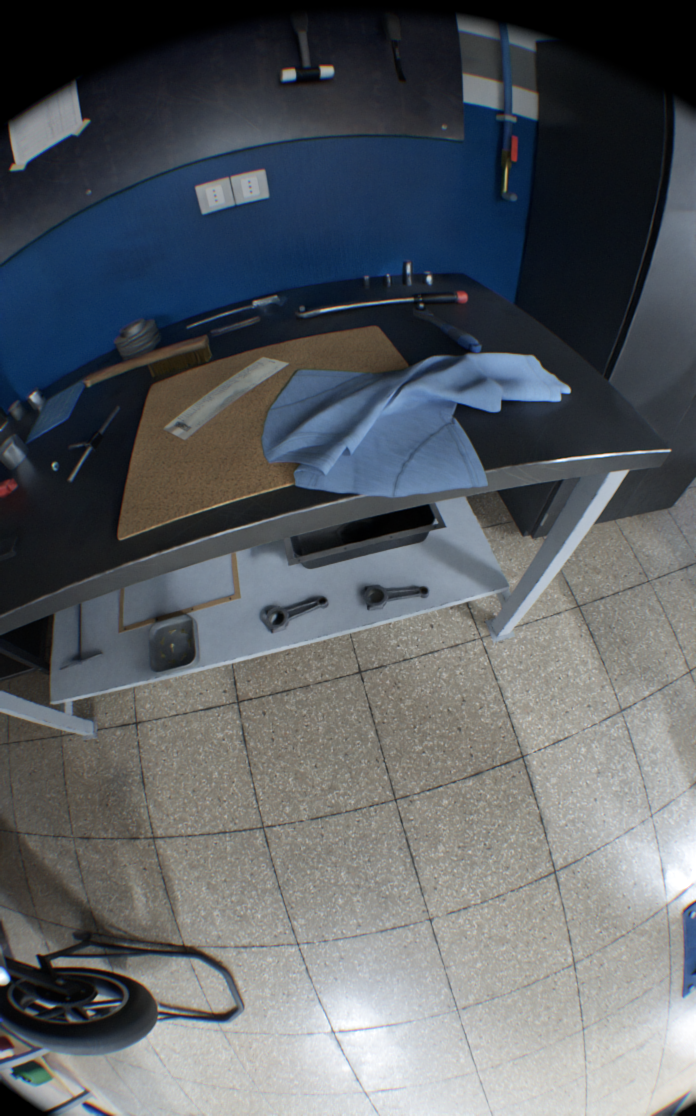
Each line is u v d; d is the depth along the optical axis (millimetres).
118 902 822
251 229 526
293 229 553
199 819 971
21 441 483
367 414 392
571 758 987
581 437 404
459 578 999
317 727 1086
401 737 1061
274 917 834
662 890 727
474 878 862
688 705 1000
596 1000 566
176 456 418
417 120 287
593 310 564
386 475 377
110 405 516
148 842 931
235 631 970
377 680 1138
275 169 392
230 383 482
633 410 437
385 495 371
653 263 340
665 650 1098
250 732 1087
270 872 900
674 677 1051
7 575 371
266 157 356
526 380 435
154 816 970
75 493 420
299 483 377
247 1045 577
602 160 222
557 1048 477
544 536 1325
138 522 376
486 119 267
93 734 1083
